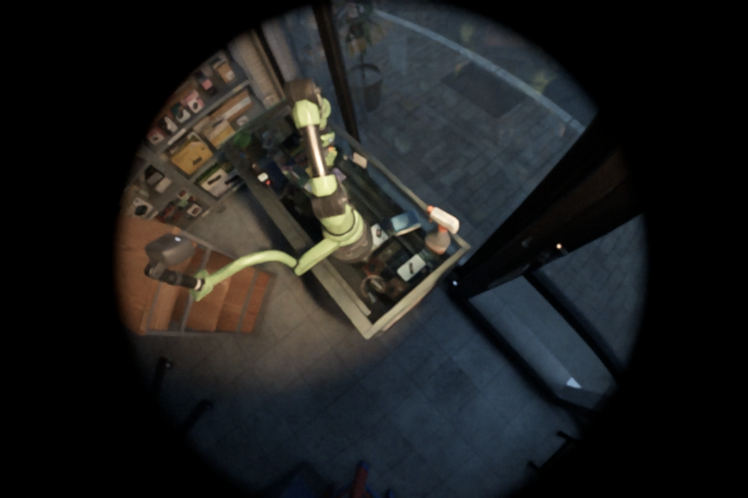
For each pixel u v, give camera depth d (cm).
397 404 155.5
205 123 178.4
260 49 151.5
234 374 168.9
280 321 177.5
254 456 151.2
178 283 45.9
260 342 174.2
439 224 67.5
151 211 161.5
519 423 144.8
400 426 151.4
